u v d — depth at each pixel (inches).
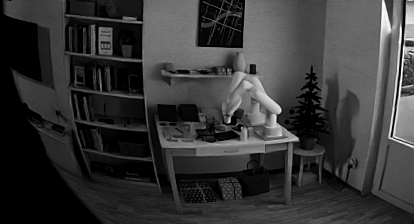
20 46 63.50
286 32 123.84
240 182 102.92
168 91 100.44
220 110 109.70
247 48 115.92
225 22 111.46
